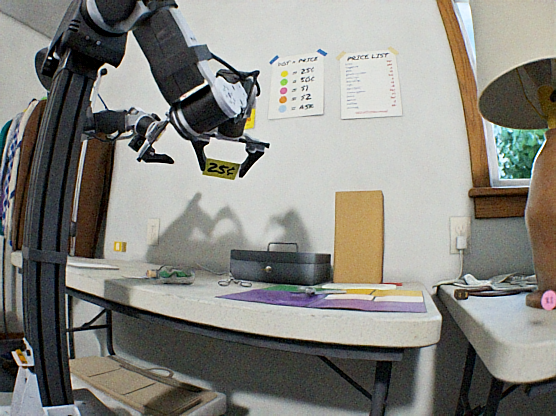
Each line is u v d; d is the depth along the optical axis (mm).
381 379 502
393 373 890
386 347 374
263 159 1209
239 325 456
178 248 1300
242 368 1099
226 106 409
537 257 333
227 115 420
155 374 935
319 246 1069
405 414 838
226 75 520
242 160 1245
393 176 1007
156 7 356
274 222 1149
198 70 389
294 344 444
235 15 1413
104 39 411
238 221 1207
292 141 1174
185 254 1281
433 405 807
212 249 1233
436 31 1008
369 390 908
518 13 302
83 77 428
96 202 1441
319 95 1159
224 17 1440
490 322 288
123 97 1643
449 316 856
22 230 1053
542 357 175
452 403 781
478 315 335
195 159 1340
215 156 1300
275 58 1269
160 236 1351
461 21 1042
